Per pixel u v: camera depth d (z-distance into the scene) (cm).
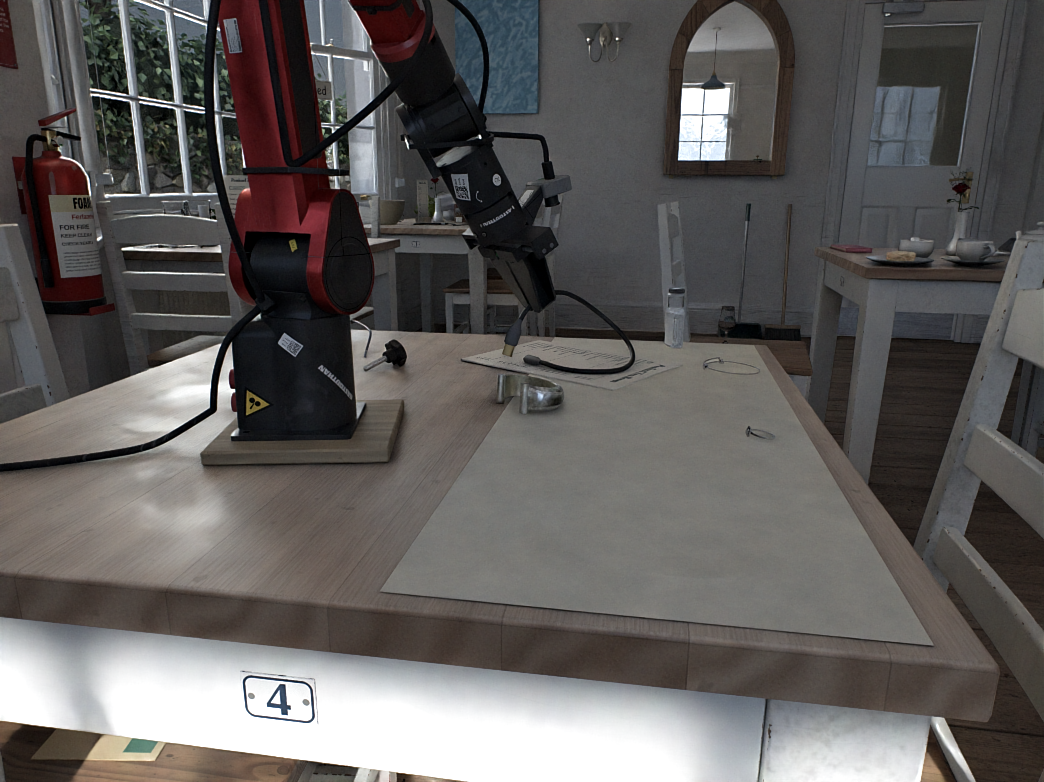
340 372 58.8
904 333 489.6
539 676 39.2
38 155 197.1
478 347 96.3
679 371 84.1
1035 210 452.2
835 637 34.7
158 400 71.9
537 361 84.8
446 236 360.5
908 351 457.2
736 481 52.8
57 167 185.1
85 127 270.1
